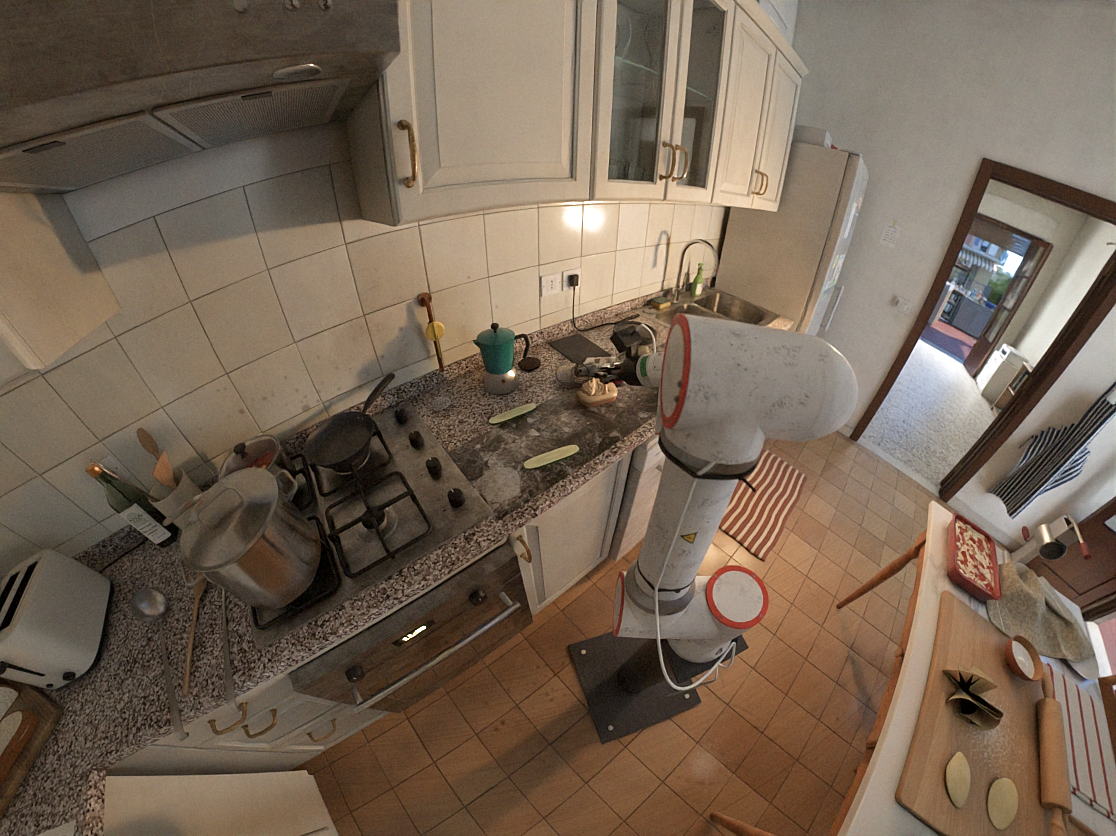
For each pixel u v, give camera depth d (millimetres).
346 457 740
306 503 660
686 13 502
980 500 1449
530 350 1241
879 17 804
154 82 115
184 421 544
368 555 601
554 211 1022
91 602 309
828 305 2000
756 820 646
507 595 829
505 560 725
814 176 1213
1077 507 880
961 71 690
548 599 1230
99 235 268
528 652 1204
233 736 404
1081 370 773
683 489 356
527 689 1086
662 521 395
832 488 1854
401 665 656
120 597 379
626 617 479
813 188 1248
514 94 451
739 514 1731
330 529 617
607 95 552
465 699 1033
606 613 1345
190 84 145
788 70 862
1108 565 666
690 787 777
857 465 2003
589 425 933
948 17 584
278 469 614
